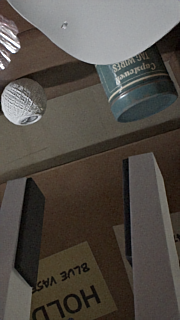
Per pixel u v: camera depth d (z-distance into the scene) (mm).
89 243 630
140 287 110
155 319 104
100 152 661
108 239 629
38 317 613
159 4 277
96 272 619
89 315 607
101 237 630
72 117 694
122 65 572
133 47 288
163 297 106
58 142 686
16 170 682
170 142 654
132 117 608
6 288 127
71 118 693
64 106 700
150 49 575
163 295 107
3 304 124
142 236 118
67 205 646
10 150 691
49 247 634
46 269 627
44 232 640
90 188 649
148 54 570
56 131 691
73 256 627
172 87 566
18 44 522
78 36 318
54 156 681
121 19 296
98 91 700
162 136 658
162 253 113
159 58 577
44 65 589
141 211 123
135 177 131
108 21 303
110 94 588
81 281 618
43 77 620
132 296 608
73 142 683
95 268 621
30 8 343
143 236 118
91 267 621
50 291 619
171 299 105
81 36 317
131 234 120
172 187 638
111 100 589
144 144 657
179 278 118
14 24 484
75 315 608
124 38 294
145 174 131
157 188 126
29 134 694
